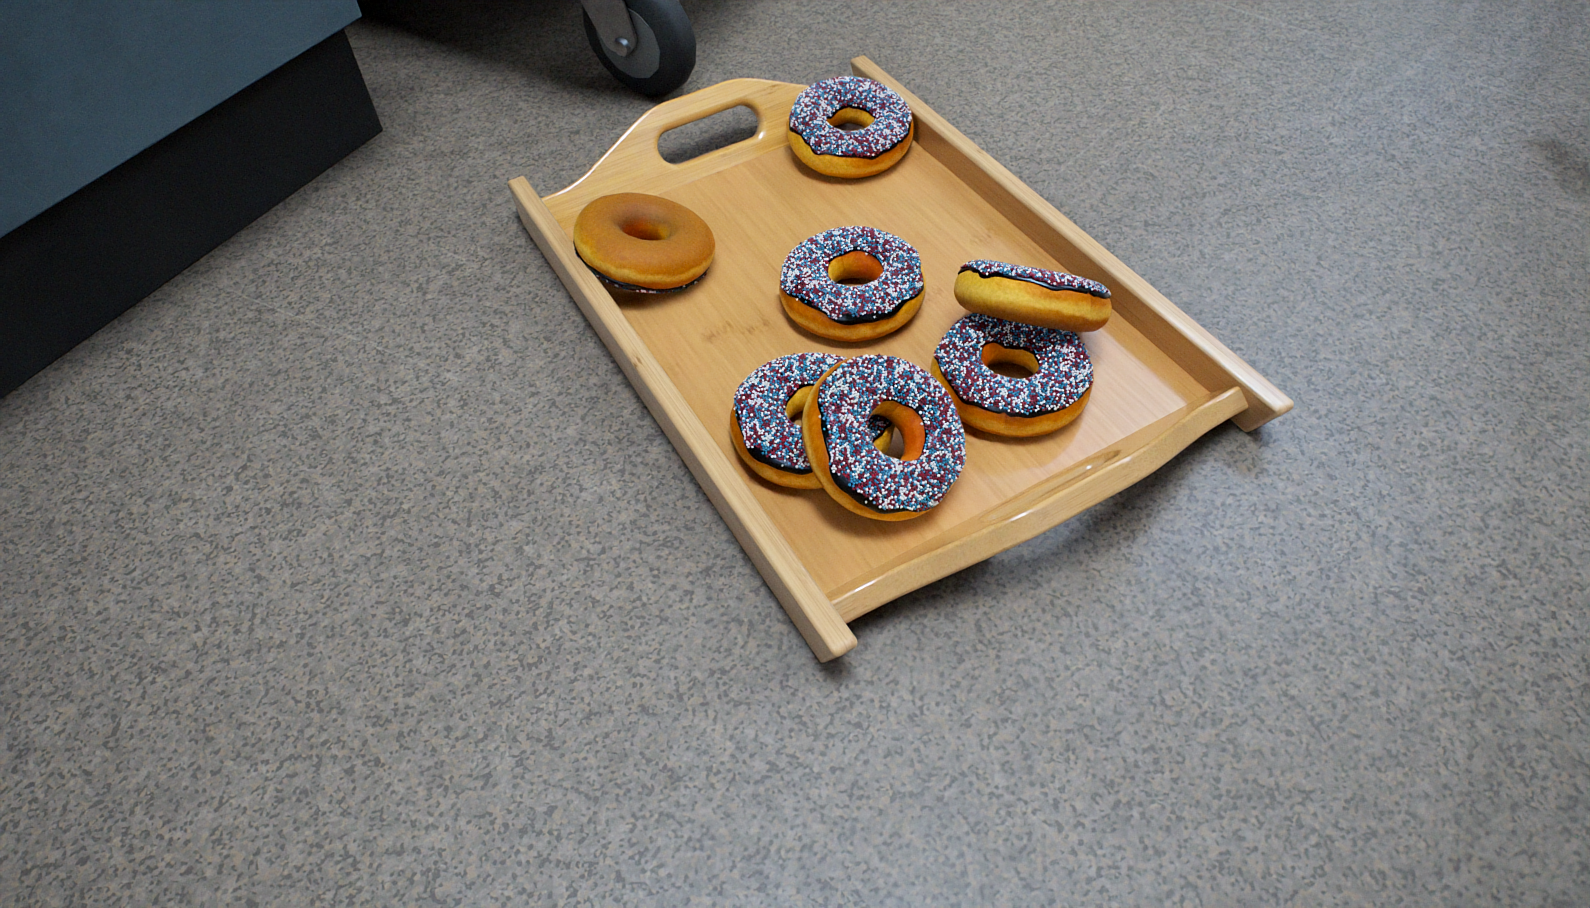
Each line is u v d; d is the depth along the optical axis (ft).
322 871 1.545
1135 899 1.467
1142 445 1.782
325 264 2.434
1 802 1.636
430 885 1.525
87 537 1.960
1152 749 1.604
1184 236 2.355
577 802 1.594
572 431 2.070
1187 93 2.712
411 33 3.097
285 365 2.227
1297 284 2.240
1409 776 1.558
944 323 2.175
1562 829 1.499
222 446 2.089
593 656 1.751
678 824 1.565
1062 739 1.621
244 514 1.977
